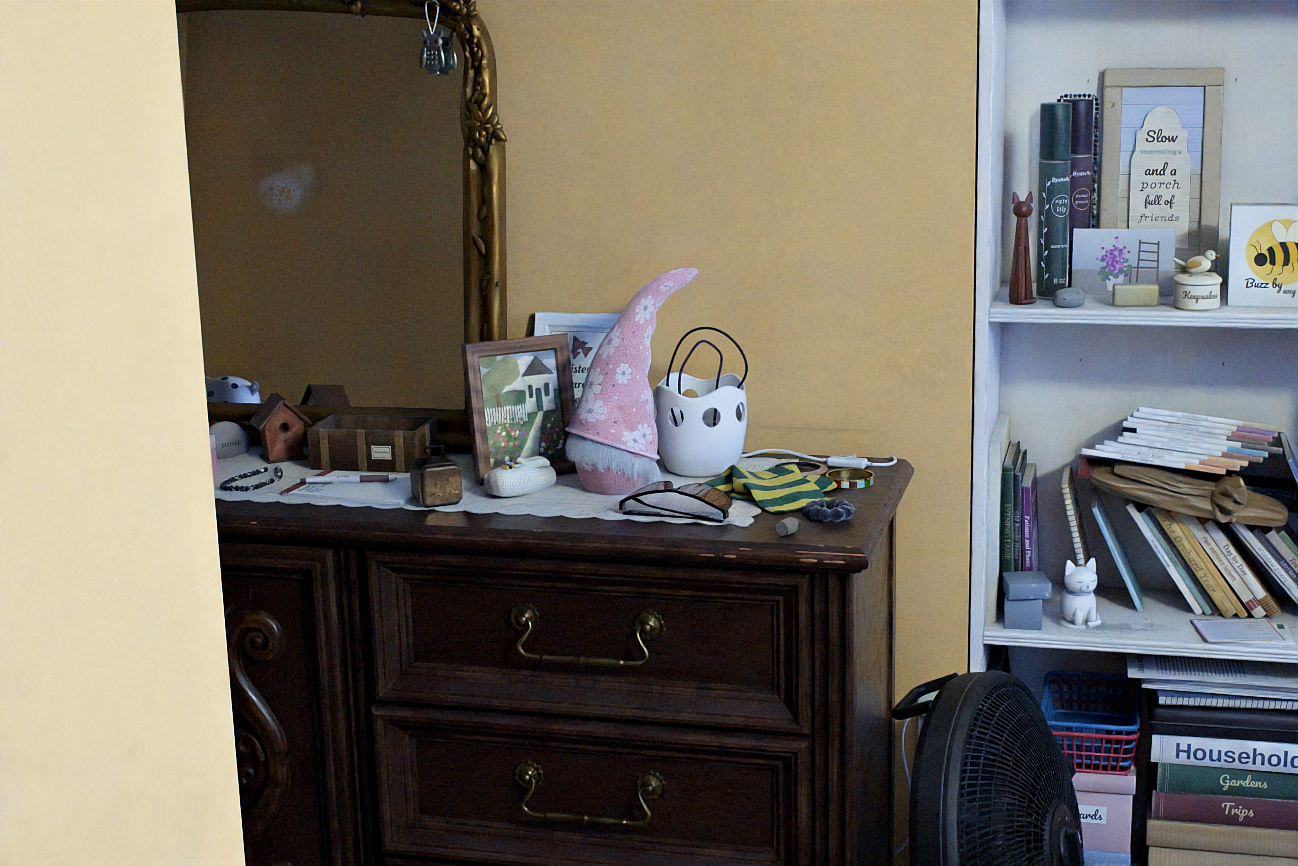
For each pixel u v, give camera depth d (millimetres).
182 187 473
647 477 2573
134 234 452
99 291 437
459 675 2521
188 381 480
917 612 2815
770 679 2418
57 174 419
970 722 2418
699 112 2723
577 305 2840
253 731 2633
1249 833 2774
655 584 2410
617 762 2489
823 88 2669
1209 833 2790
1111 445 2783
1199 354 2870
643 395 2565
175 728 480
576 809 2521
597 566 2414
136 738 461
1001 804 2545
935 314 2704
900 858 2915
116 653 451
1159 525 2824
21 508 410
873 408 2759
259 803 2640
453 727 2514
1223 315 2599
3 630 405
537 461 2592
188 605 484
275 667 2599
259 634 2585
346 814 2603
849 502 2516
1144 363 2895
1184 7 2759
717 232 2758
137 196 452
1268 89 2756
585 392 2565
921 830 2348
